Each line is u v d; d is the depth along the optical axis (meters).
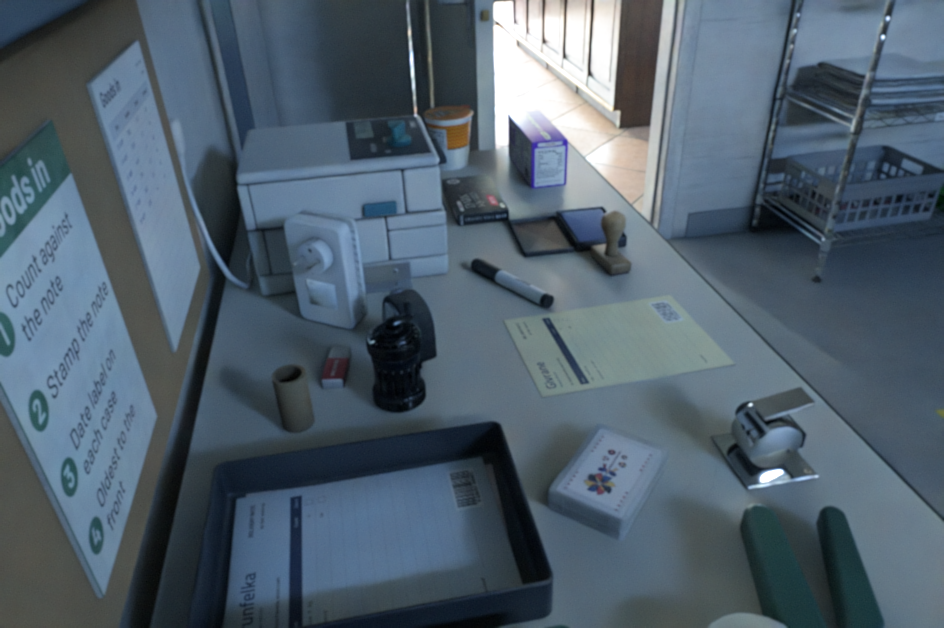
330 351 0.761
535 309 0.841
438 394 0.710
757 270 2.535
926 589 0.503
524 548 0.539
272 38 2.143
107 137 0.474
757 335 0.778
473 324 0.818
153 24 0.824
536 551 0.511
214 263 0.984
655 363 0.739
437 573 0.520
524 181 1.190
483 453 0.626
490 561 0.528
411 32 2.202
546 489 0.595
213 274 0.968
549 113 4.268
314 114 2.281
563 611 0.497
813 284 2.438
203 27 1.144
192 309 0.651
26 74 0.370
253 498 0.590
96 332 0.409
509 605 0.475
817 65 2.403
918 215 2.452
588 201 1.109
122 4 0.560
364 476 0.610
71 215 0.396
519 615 0.483
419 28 2.201
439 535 0.550
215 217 1.034
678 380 0.715
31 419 0.321
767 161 2.644
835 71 2.329
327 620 0.491
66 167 0.398
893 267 2.517
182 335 0.605
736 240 2.742
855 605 0.462
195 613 0.466
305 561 0.534
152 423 0.487
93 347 0.402
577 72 4.411
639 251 0.958
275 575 0.524
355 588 0.512
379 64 2.238
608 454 0.601
